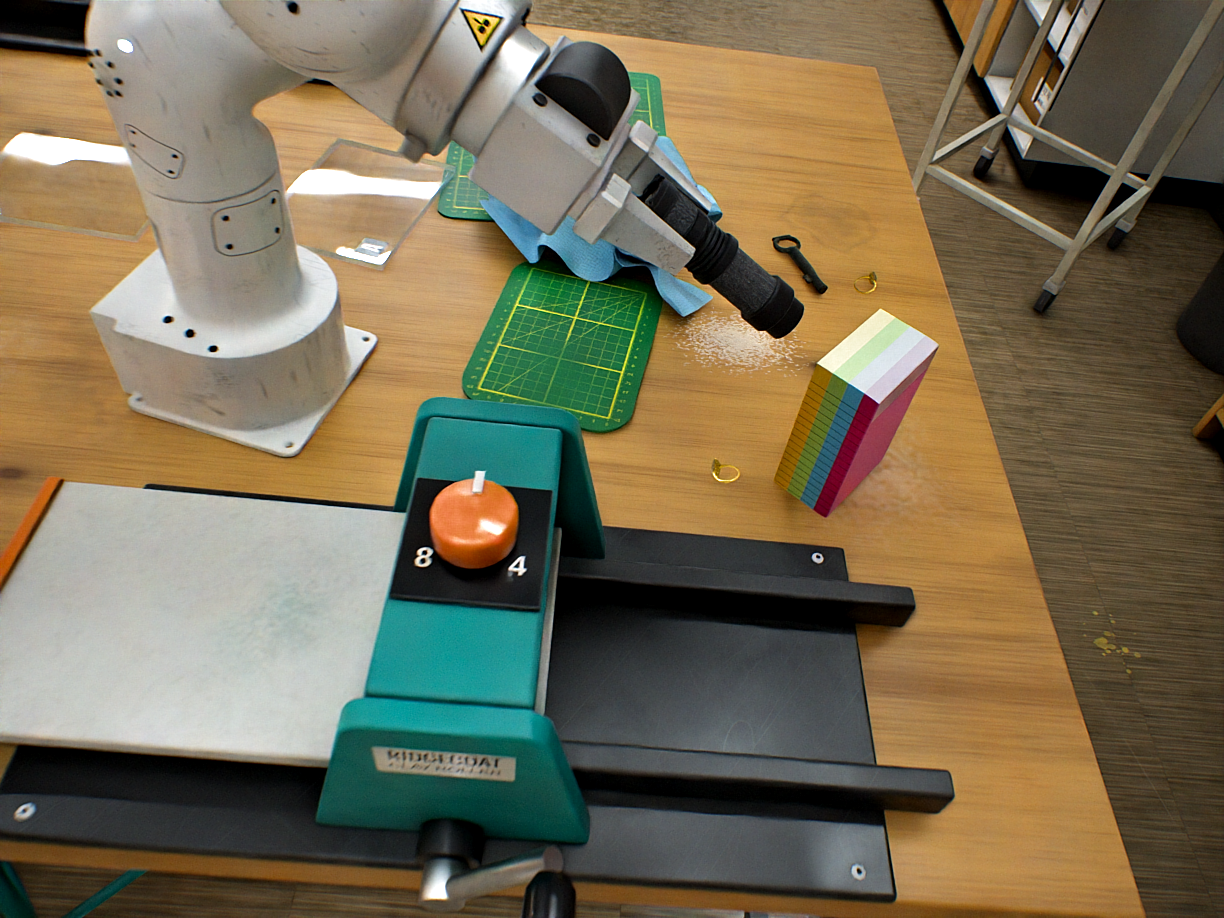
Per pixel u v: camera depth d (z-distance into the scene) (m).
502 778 0.394
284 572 0.497
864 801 0.477
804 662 0.541
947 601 0.594
